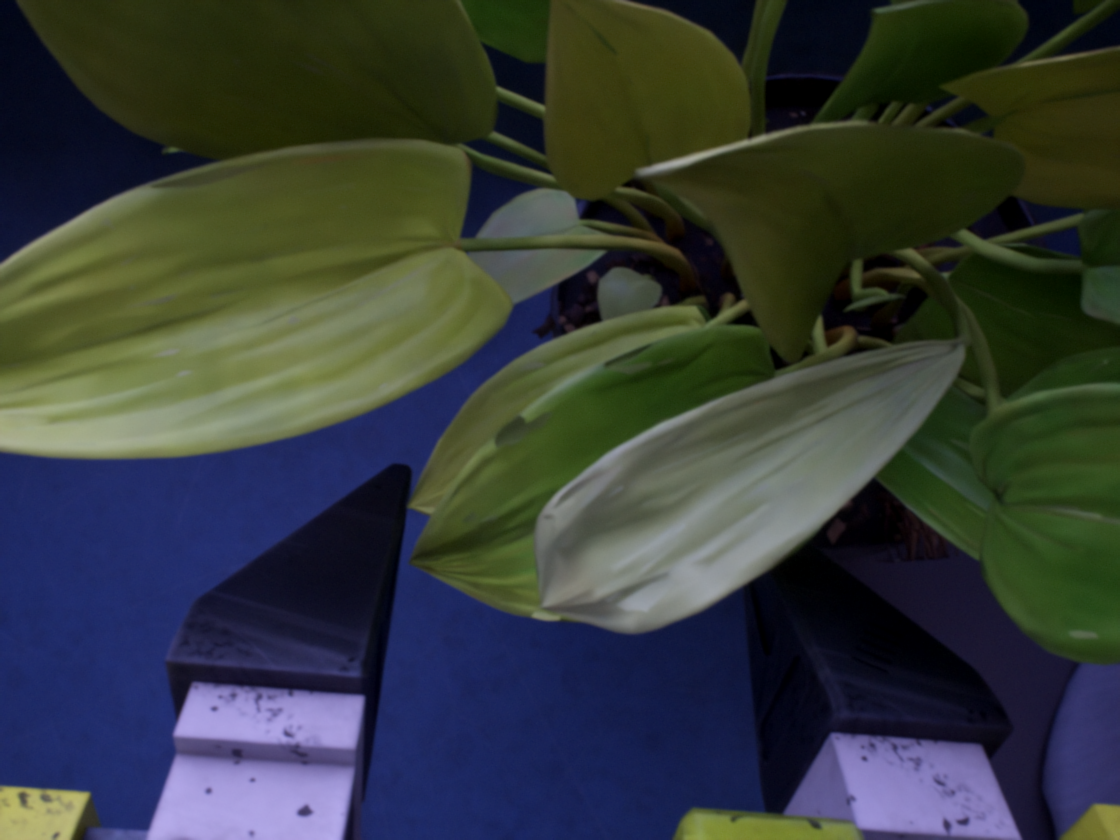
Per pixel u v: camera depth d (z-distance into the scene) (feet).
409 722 0.999
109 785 1.012
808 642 0.458
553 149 0.350
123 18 0.333
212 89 0.373
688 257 0.741
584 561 0.346
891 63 0.350
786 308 0.362
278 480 1.028
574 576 0.351
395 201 0.391
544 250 0.554
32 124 1.077
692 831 0.354
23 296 0.367
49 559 1.036
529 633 0.999
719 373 0.411
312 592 0.435
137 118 0.365
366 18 0.359
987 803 0.402
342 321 0.390
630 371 0.382
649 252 0.568
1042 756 0.955
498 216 0.561
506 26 0.407
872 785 0.400
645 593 0.342
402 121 0.413
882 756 0.413
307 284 0.389
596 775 0.984
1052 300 0.510
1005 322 0.526
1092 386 0.321
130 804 1.010
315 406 0.383
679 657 0.988
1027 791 0.953
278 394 0.381
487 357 1.025
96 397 0.376
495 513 0.399
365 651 0.401
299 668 0.389
